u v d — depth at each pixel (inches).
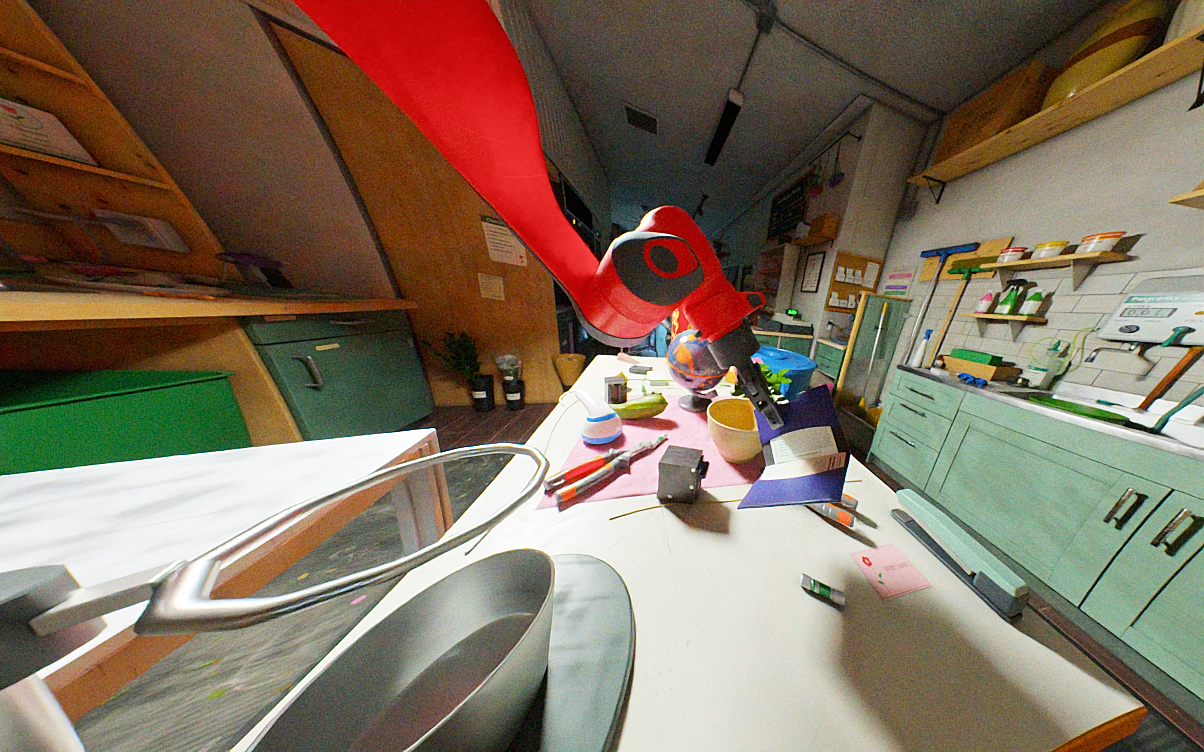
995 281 75.59
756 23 69.56
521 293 82.53
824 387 14.37
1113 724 11.78
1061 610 50.97
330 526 15.40
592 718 8.83
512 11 72.81
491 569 9.41
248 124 63.92
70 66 52.93
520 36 74.75
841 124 97.64
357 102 65.96
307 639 37.62
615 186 193.01
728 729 9.18
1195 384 53.52
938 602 13.76
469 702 6.74
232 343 48.59
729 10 69.48
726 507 17.13
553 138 89.48
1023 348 69.85
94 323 41.08
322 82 64.63
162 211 57.17
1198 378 53.35
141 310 40.76
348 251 70.85
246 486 15.91
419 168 70.06
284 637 37.99
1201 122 56.41
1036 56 75.18
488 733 7.52
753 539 15.19
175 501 15.25
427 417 80.08
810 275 115.43
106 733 33.92
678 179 162.58
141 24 60.19
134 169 55.71
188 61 61.49
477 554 13.17
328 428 56.43
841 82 82.75
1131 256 59.00
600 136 131.49
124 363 47.46
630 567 13.00
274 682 35.02
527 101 10.29
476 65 8.95
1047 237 68.13
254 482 16.13
